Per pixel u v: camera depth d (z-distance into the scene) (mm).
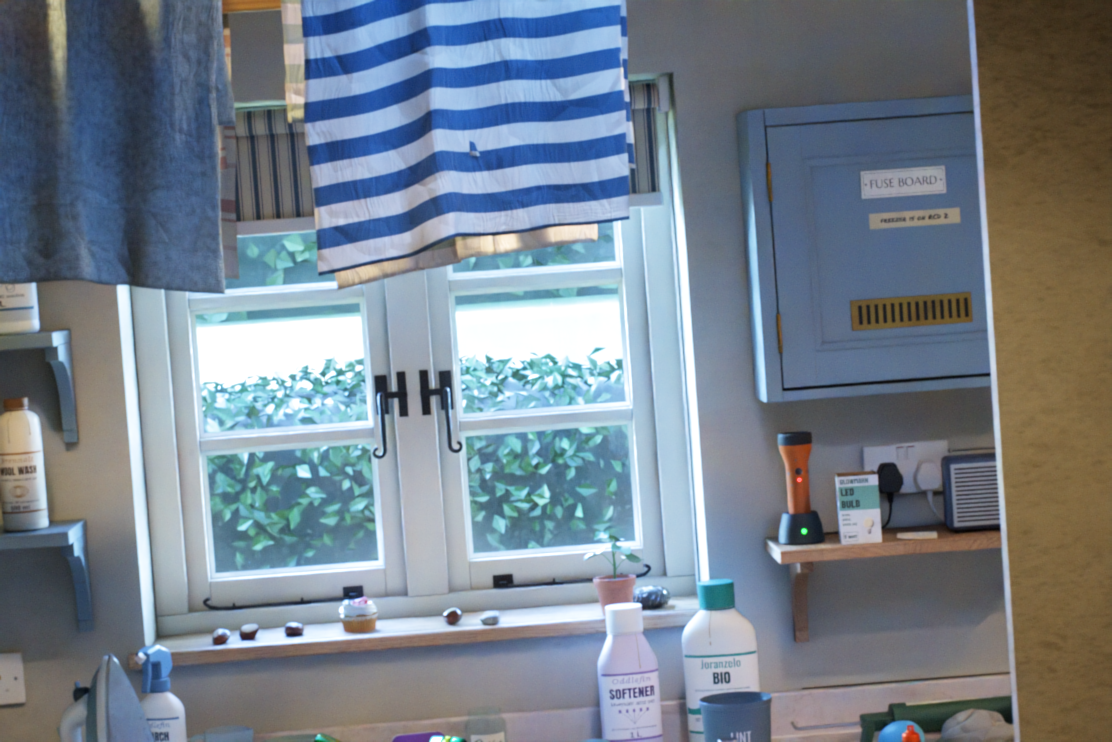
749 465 4459
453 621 4473
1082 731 1814
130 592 4424
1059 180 1796
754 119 4272
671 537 4630
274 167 4479
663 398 4618
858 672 4483
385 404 4620
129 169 3206
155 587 4596
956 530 4330
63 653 4424
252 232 4474
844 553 4270
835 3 4430
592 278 4633
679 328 4507
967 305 4308
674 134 4491
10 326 4245
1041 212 1796
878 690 4461
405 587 4639
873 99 4440
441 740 4218
